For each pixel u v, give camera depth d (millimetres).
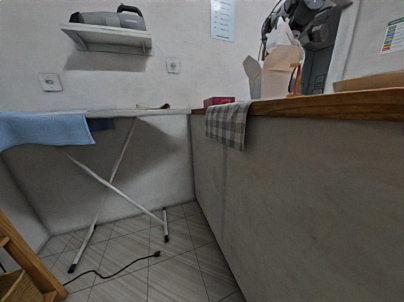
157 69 839
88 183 910
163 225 1000
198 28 843
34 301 469
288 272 304
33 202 816
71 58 669
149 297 607
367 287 168
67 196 885
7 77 596
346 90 193
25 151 720
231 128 386
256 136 344
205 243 874
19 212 737
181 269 725
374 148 148
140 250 832
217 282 663
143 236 931
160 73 853
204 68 943
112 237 923
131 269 725
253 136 355
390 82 150
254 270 450
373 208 156
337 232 198
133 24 633
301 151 236
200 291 628
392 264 143
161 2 728
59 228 931
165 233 928
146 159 1009
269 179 323
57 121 468
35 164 759
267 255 371
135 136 926
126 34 627
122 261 766
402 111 114
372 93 131
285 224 295
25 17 552
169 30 790
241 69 1048
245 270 515
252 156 372
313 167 220
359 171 164
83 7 619
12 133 435
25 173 752
